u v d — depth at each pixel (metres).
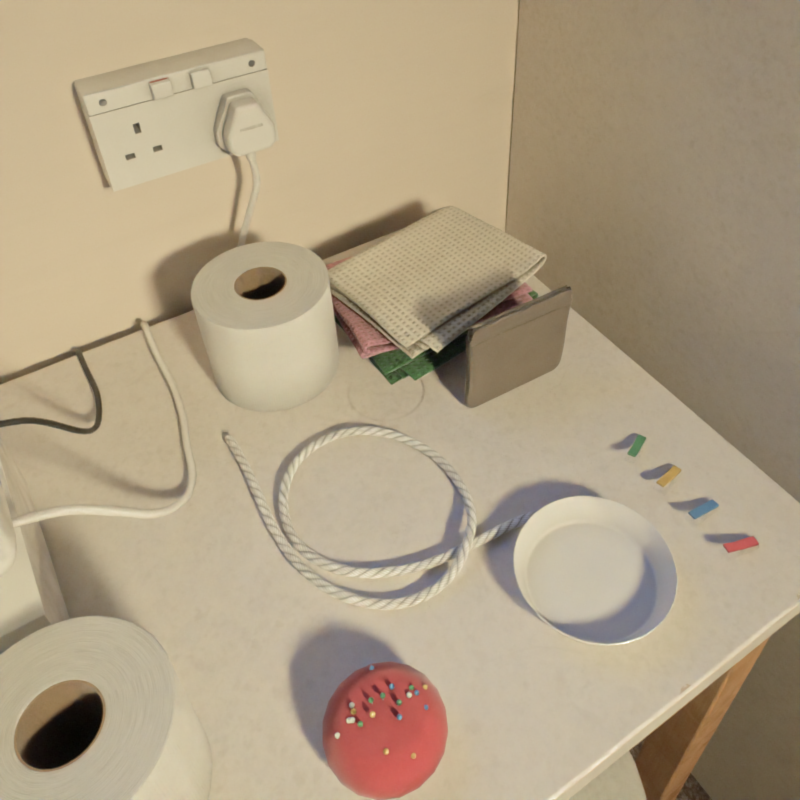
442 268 0.735
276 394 0.657
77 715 0.430
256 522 0.590
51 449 0.643
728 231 0.684
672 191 0.724
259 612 0.537
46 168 0.639
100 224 0.692
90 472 0.625
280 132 0.741
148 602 0.543
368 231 0.874
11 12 0.563
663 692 0.496
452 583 0.552
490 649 0.517
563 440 0.645
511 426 0.656
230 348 0.624
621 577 0.551
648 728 0.489
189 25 0.638
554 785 0.457
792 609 0.538
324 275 0.654
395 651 0.516
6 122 0.603
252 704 0.492
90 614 0.537
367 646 0.519
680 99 0.675
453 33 0.788
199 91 0.638
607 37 0.721
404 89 0.793
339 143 0.786
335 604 0.541
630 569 0.555
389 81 0.778
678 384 0.821
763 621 0.529
